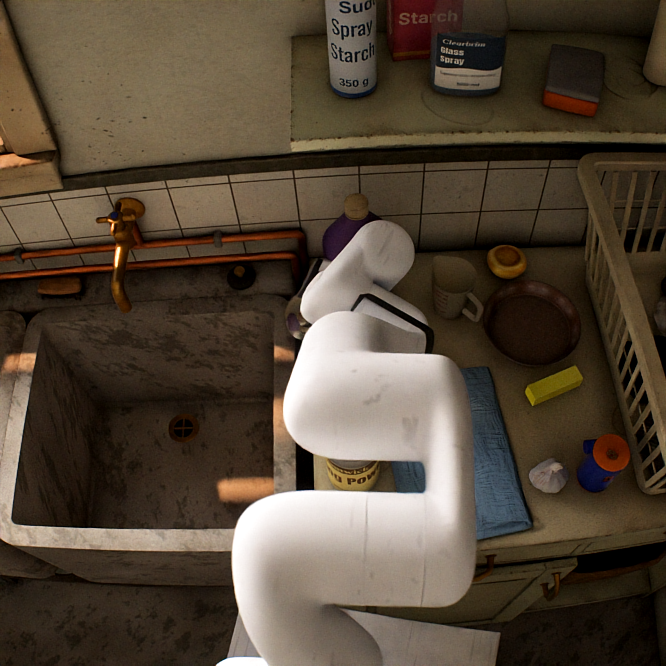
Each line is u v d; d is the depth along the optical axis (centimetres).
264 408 153.7
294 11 89.6
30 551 110.3
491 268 125.2
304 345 61.9
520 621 174.1
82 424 144.8
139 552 106.8
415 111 82.9
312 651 45.6
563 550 110.2
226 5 88.2
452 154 111.9
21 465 115.6
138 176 113.6
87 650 174.4
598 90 79.0
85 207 119.6
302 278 141.2
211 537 106.4
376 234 80.5
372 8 74.9
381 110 83.3
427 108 83.2
